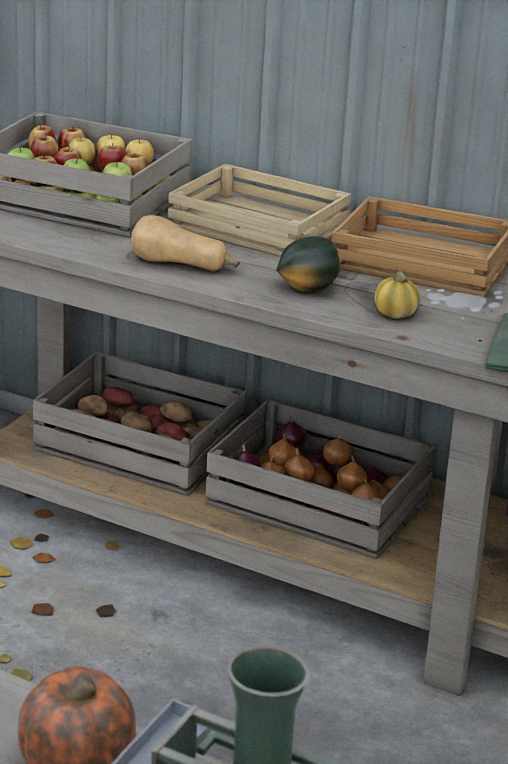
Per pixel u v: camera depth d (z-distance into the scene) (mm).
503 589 3903
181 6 4330
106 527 4540
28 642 4078
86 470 4416
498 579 3940
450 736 3744
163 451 4278
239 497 4185
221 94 4355
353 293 3798
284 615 4165
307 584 4053
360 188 4224
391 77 4071
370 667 3972
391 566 3994
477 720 3793
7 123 4785
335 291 3809
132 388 4678
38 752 2307
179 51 4381
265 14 4199
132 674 3960
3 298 5027
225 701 3865
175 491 4308
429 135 4068
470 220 3980
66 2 4521
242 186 4293
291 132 4276
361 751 3702
